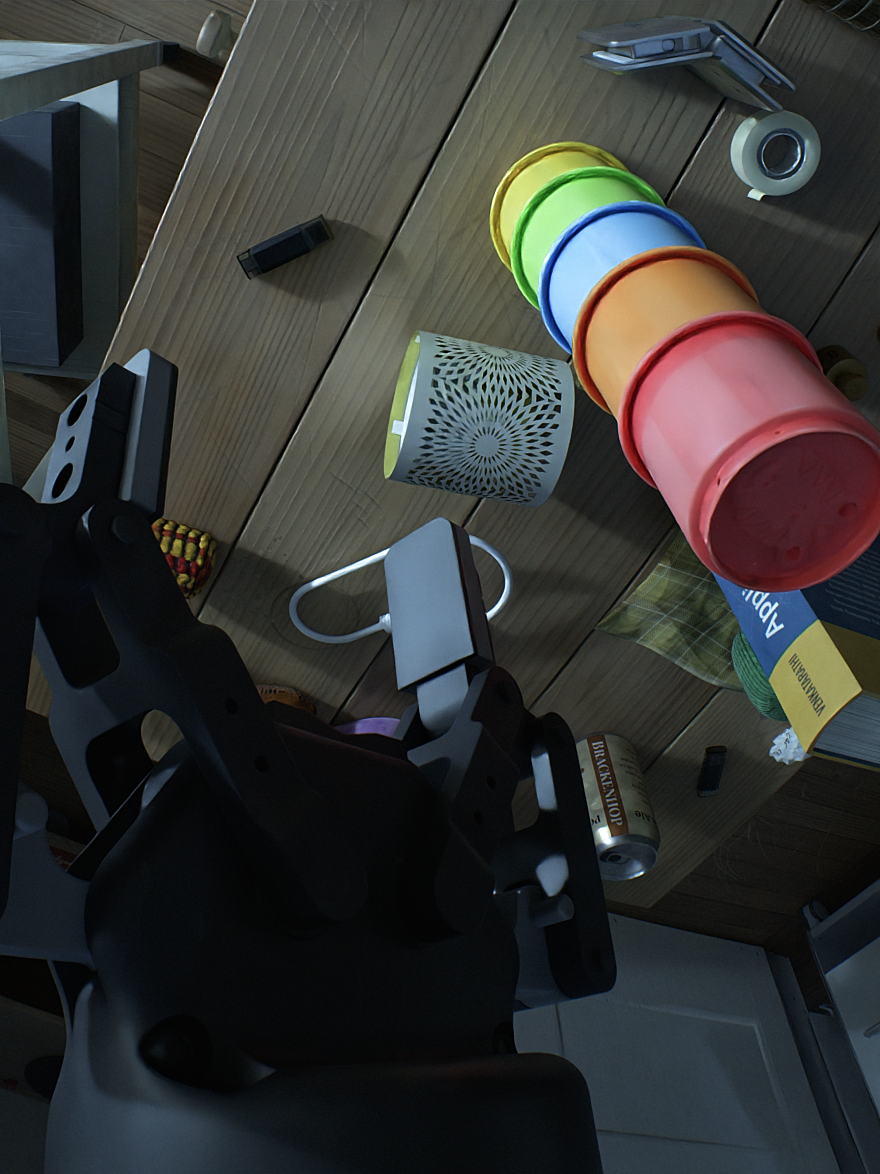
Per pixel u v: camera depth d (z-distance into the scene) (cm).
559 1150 7.8
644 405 30.1
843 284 57.4
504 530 65.6
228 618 69.9
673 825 77.7
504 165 55.7
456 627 18.3
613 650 69.6
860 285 57.3
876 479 24.9
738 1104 151.8
